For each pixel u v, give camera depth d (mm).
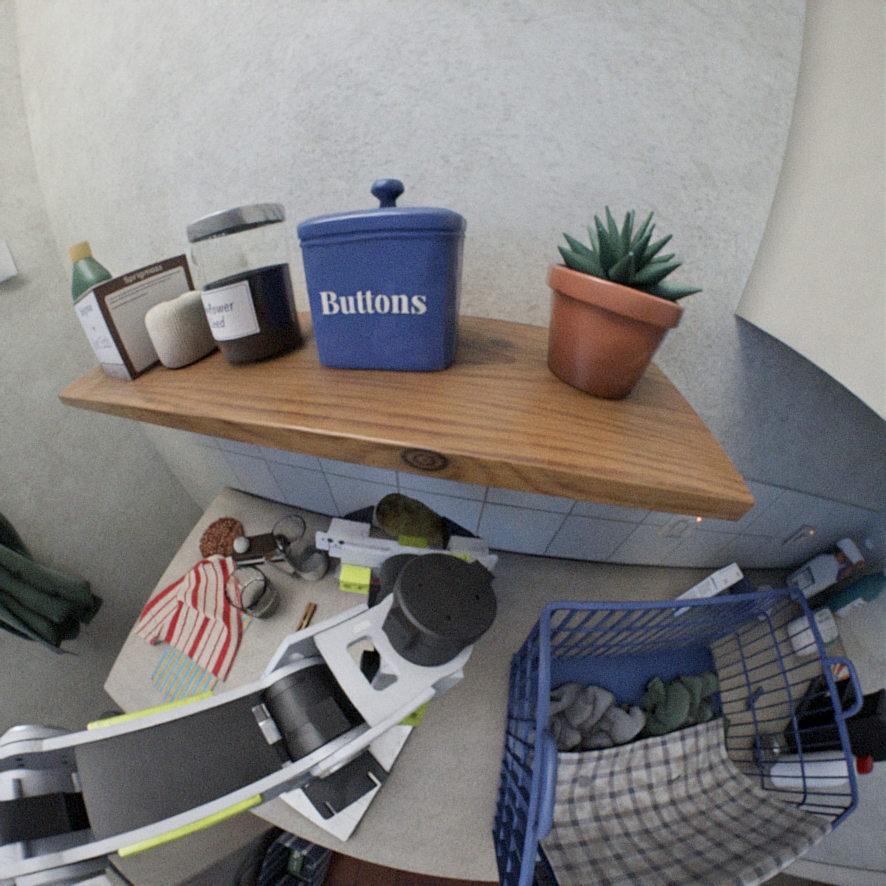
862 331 58
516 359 202
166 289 196
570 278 130
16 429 210
